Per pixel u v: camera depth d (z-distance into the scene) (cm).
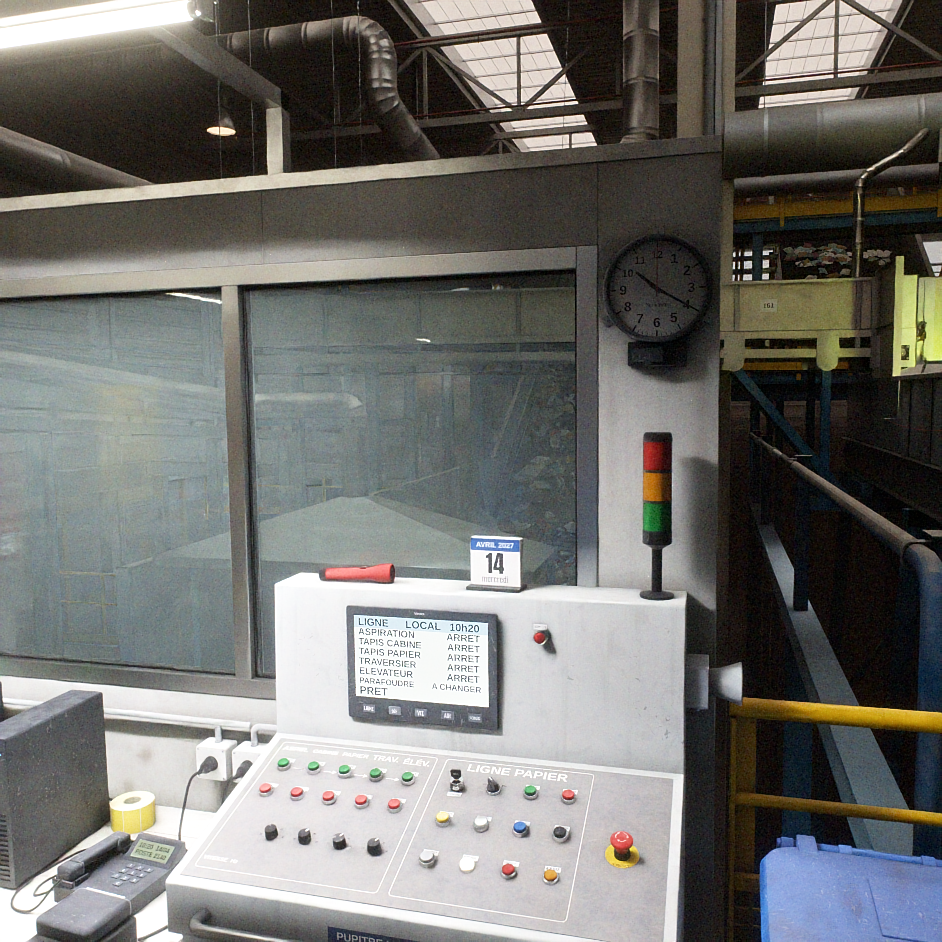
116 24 138.0
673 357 175.2
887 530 235.5
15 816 182.6
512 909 141.8
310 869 153.6
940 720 174.7
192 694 215.3
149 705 219.0
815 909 144.4
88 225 211.8
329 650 188.9
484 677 178.6
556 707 175.9
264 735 210.8
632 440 181.0
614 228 178.3
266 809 169.5
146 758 220.6
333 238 195.0
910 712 177.1
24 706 229.7
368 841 156.4
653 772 171.0
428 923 140.9
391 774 176.5
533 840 156.0
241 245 201.2
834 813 180.8
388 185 190.4
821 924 140.2
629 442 181.2
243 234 200.8
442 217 187.8
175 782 218.9
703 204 173.2
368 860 154.6
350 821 164.4
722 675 170.9
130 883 178.4
